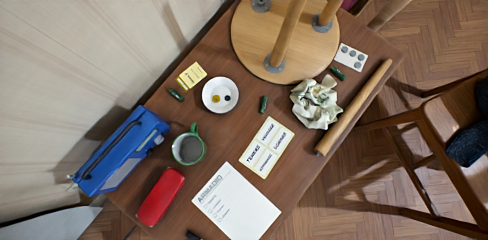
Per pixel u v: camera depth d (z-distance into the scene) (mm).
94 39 476
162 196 662
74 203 887
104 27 477
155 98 742
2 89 393
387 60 740
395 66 758
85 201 958
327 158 716
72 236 902
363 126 1061
